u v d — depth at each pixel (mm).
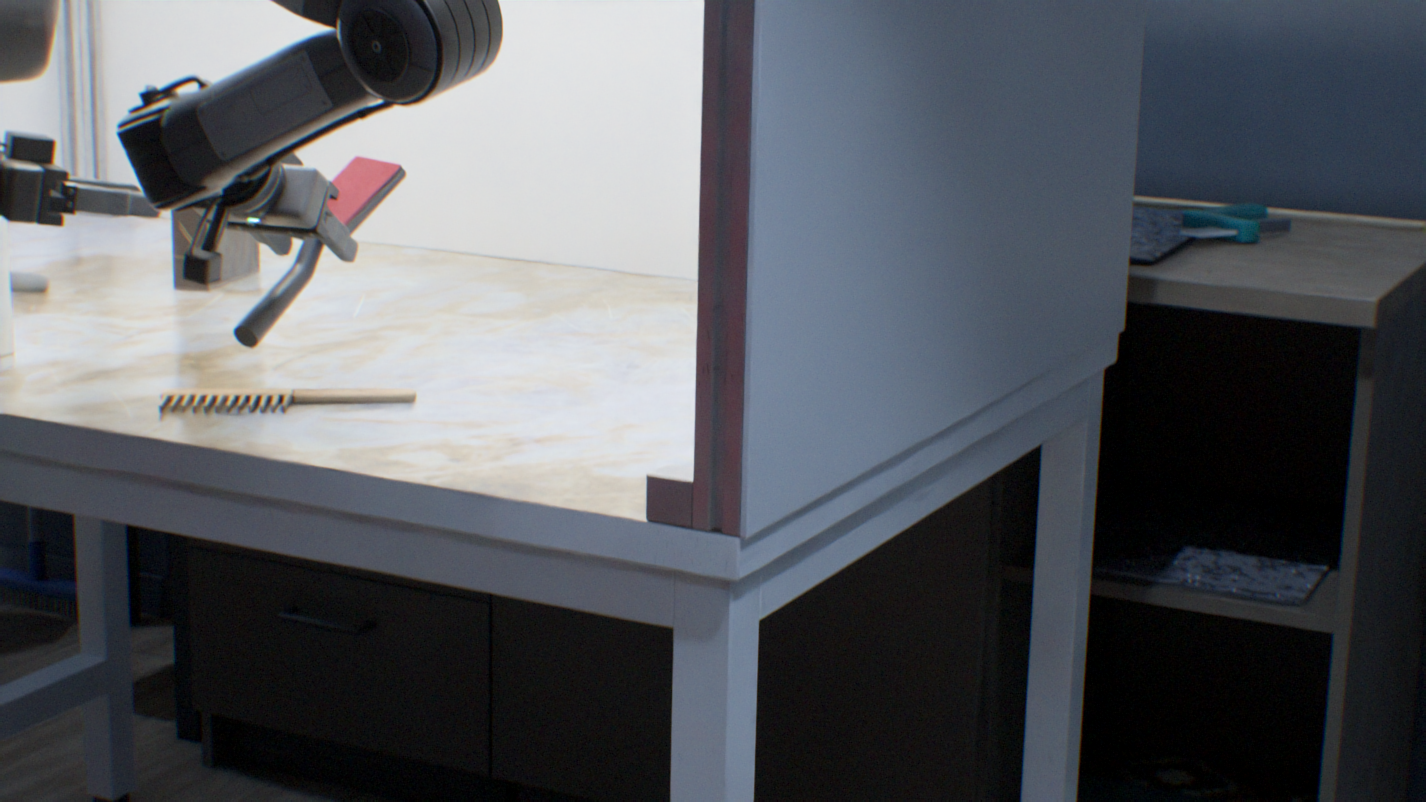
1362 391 2535
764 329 1684
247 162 1763
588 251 2761
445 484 1826
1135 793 2986
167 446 1939
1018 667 2890
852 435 1855
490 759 3142
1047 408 2333
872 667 2850
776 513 1744
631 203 2721
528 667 3079
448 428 1999
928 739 2836
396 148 2855
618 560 1770
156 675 3757
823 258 1760
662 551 1739
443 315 2470
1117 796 2975
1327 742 2633
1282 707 3165
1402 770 3073
